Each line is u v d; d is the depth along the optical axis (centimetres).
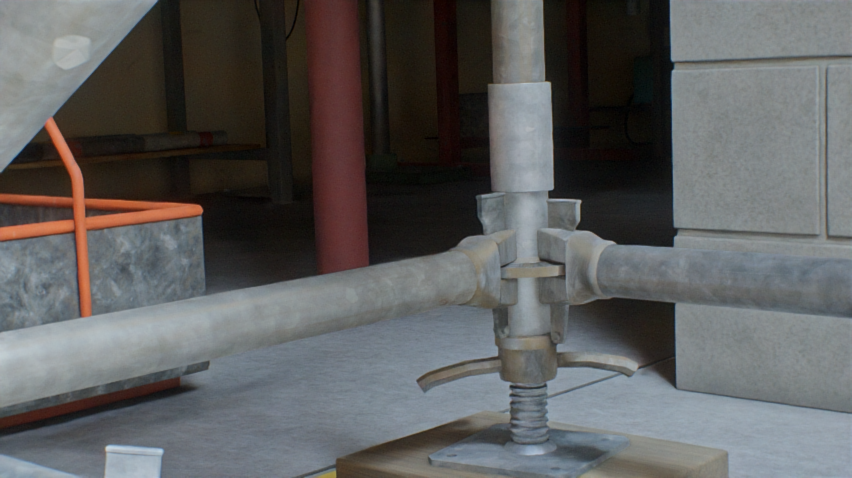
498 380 186.1
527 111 129.2
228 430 164.9
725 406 167.4
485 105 559.3
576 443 136.8
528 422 133.7
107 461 87.7
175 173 497.9
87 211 198.7
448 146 557.9
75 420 172.7
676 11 170.6
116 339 96.6
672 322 223.2
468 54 622.5
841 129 158.2
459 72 618.6
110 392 173.6
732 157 167.8
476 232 358.4
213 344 103.0
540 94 129.5
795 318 164.7
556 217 130.2
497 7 129.4
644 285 122.3
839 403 162.2
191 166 510.8
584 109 622.6
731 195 168.4
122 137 450.2
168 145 447.7
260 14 499.3
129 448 87.7
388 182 528.3
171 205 185.4
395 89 588.8
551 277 129.7
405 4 590.6
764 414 162.9
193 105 510.0
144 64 493.0
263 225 395.4
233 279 290.1
